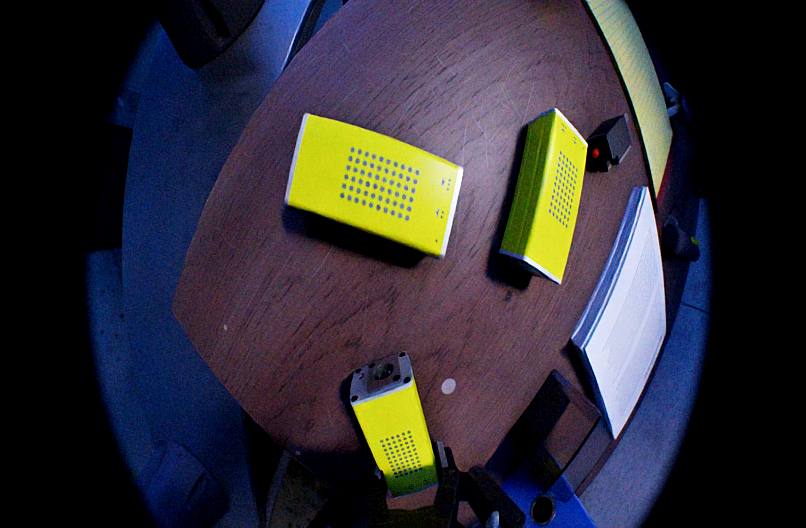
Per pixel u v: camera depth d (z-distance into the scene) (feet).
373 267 0.512
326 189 0.364
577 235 0.557
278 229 0.477
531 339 0.589
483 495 0.331
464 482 0.395
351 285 0.514
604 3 0.398
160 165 0.717
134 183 0.689
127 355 1.453
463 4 0.425
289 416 0.553
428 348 0.556
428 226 0.390
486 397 0.602
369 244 0.504
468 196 0.509
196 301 0.475
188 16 0.408
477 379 0.587
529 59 0.463
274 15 0.691
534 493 0.561
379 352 0.545
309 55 0.419
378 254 0.509
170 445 0.927
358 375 0.516
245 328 0.503
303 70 0.424
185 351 0.890
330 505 0.346
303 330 0.519
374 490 0.394
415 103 0.465
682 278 0.749
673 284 0.722
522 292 0.561
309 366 0.534
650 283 0.557
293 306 0.508
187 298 0.470
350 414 0.566
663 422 0.648
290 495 2.697
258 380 0.528
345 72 0.437
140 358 0.851
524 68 0.467
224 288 0.481
